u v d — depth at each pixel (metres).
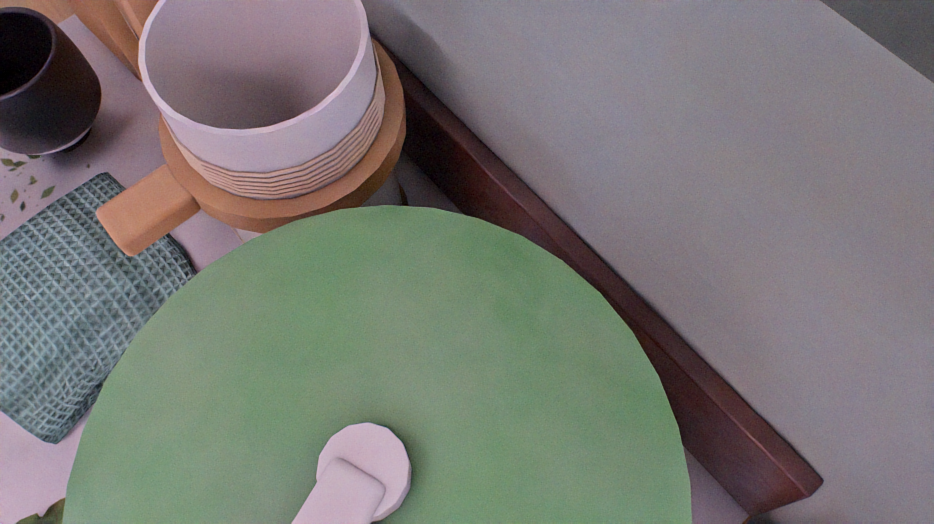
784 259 0.301
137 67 0.591
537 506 0.287
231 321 0.327
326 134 0.367
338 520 0.268
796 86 0.241
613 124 0.342
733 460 0.426
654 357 0.427
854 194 0.249
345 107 0.364
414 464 0.291
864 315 0.283
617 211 0.390
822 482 0.381
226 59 0.441
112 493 0.301
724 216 0.316
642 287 0.421
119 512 0.297
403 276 0.332
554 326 0.323
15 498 0.478
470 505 0.285
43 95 0.506
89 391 0.489
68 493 0.312
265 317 0.325
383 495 0.273
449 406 0.300
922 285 0.250
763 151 0.272
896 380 0.291
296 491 0.289
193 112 0.430
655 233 0.372
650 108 0.312
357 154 0.398
